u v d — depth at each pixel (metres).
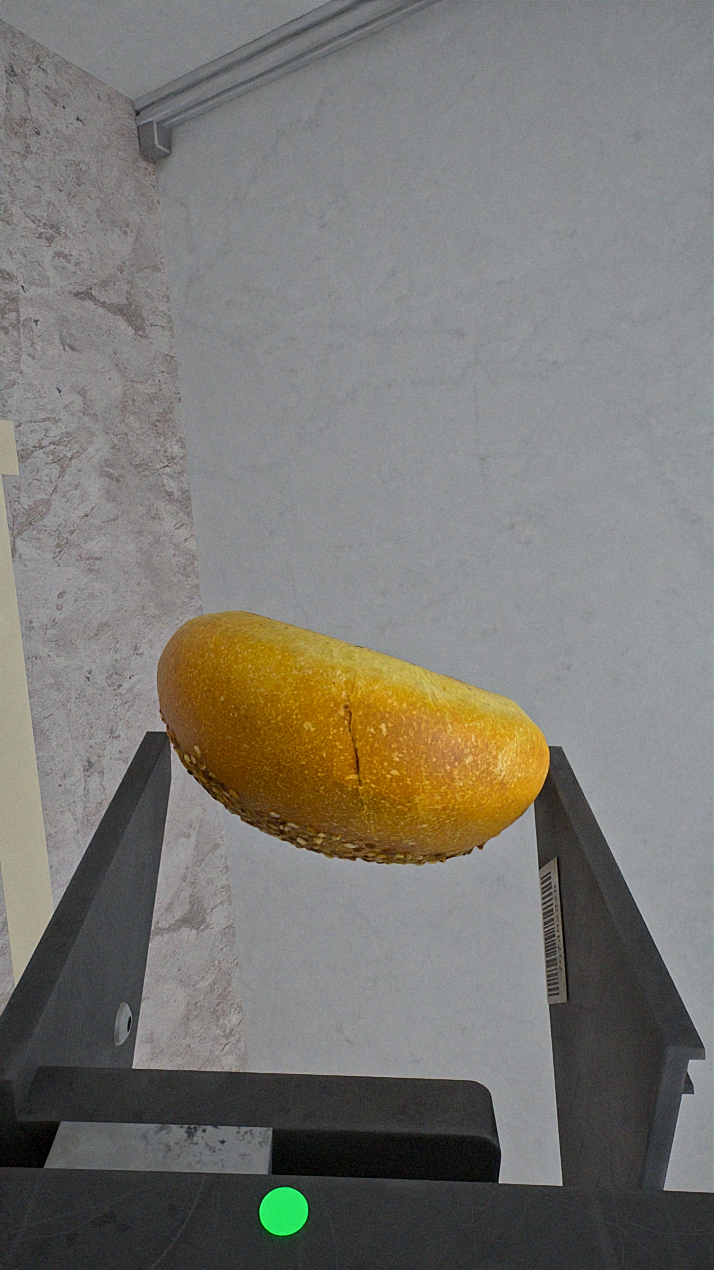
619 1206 0.083
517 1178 0.607
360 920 0.656
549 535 0.560
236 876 0.713
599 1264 0.078
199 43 0.618
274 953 0.700
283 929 0.693
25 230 0.580
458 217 0.574
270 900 0.698
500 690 0.585
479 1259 0.078
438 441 0.593
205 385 0.690
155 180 0.695
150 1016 0.631
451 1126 0.094
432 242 0.585
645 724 0.539
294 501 0.656
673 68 0.503
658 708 0.534
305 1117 0.094
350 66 0.605
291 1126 0.093
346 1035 0.671
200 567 0.707
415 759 0.125
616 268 0.527
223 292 0.674
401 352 0.602
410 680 0.130
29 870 0.549
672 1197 0.084
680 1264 0.078
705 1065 0.537
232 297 0.670
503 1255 0.078
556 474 0.555
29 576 0.564
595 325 0.535
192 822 0.682
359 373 0.620
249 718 0.128
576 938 0.136
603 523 0.542
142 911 0.149
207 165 0.672
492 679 0.587
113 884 0.129
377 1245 0.078
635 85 0.514
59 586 0.584
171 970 0.652
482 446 0.578
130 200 0.669
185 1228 0.079
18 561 0.557
